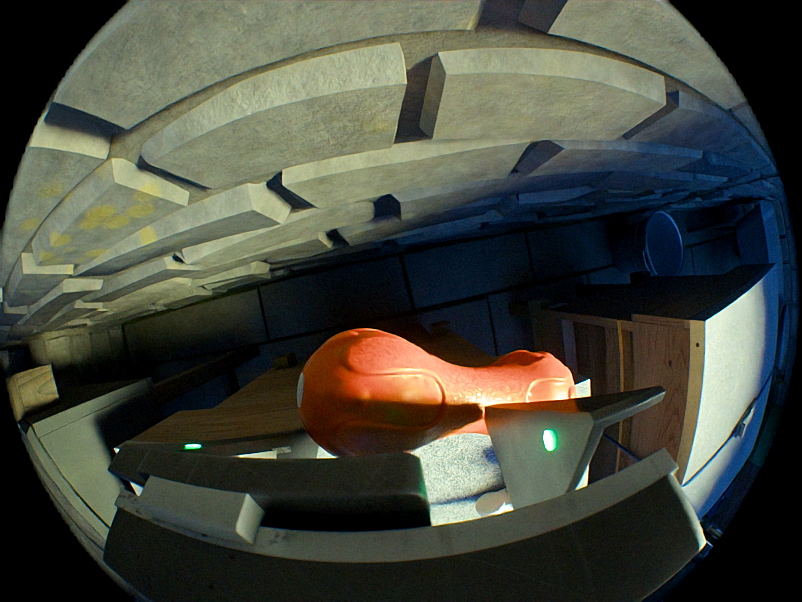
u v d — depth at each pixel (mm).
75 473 176
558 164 354
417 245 1102
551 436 59
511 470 93
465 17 109
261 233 427
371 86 145
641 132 236
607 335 465
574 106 187
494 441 117
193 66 89
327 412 104
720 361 225
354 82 143
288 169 270
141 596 310
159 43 61
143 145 142
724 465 237
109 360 911
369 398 104
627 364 412
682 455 245
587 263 1093
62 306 367
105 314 683
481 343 1089
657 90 146
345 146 223
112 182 143
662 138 244
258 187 285
